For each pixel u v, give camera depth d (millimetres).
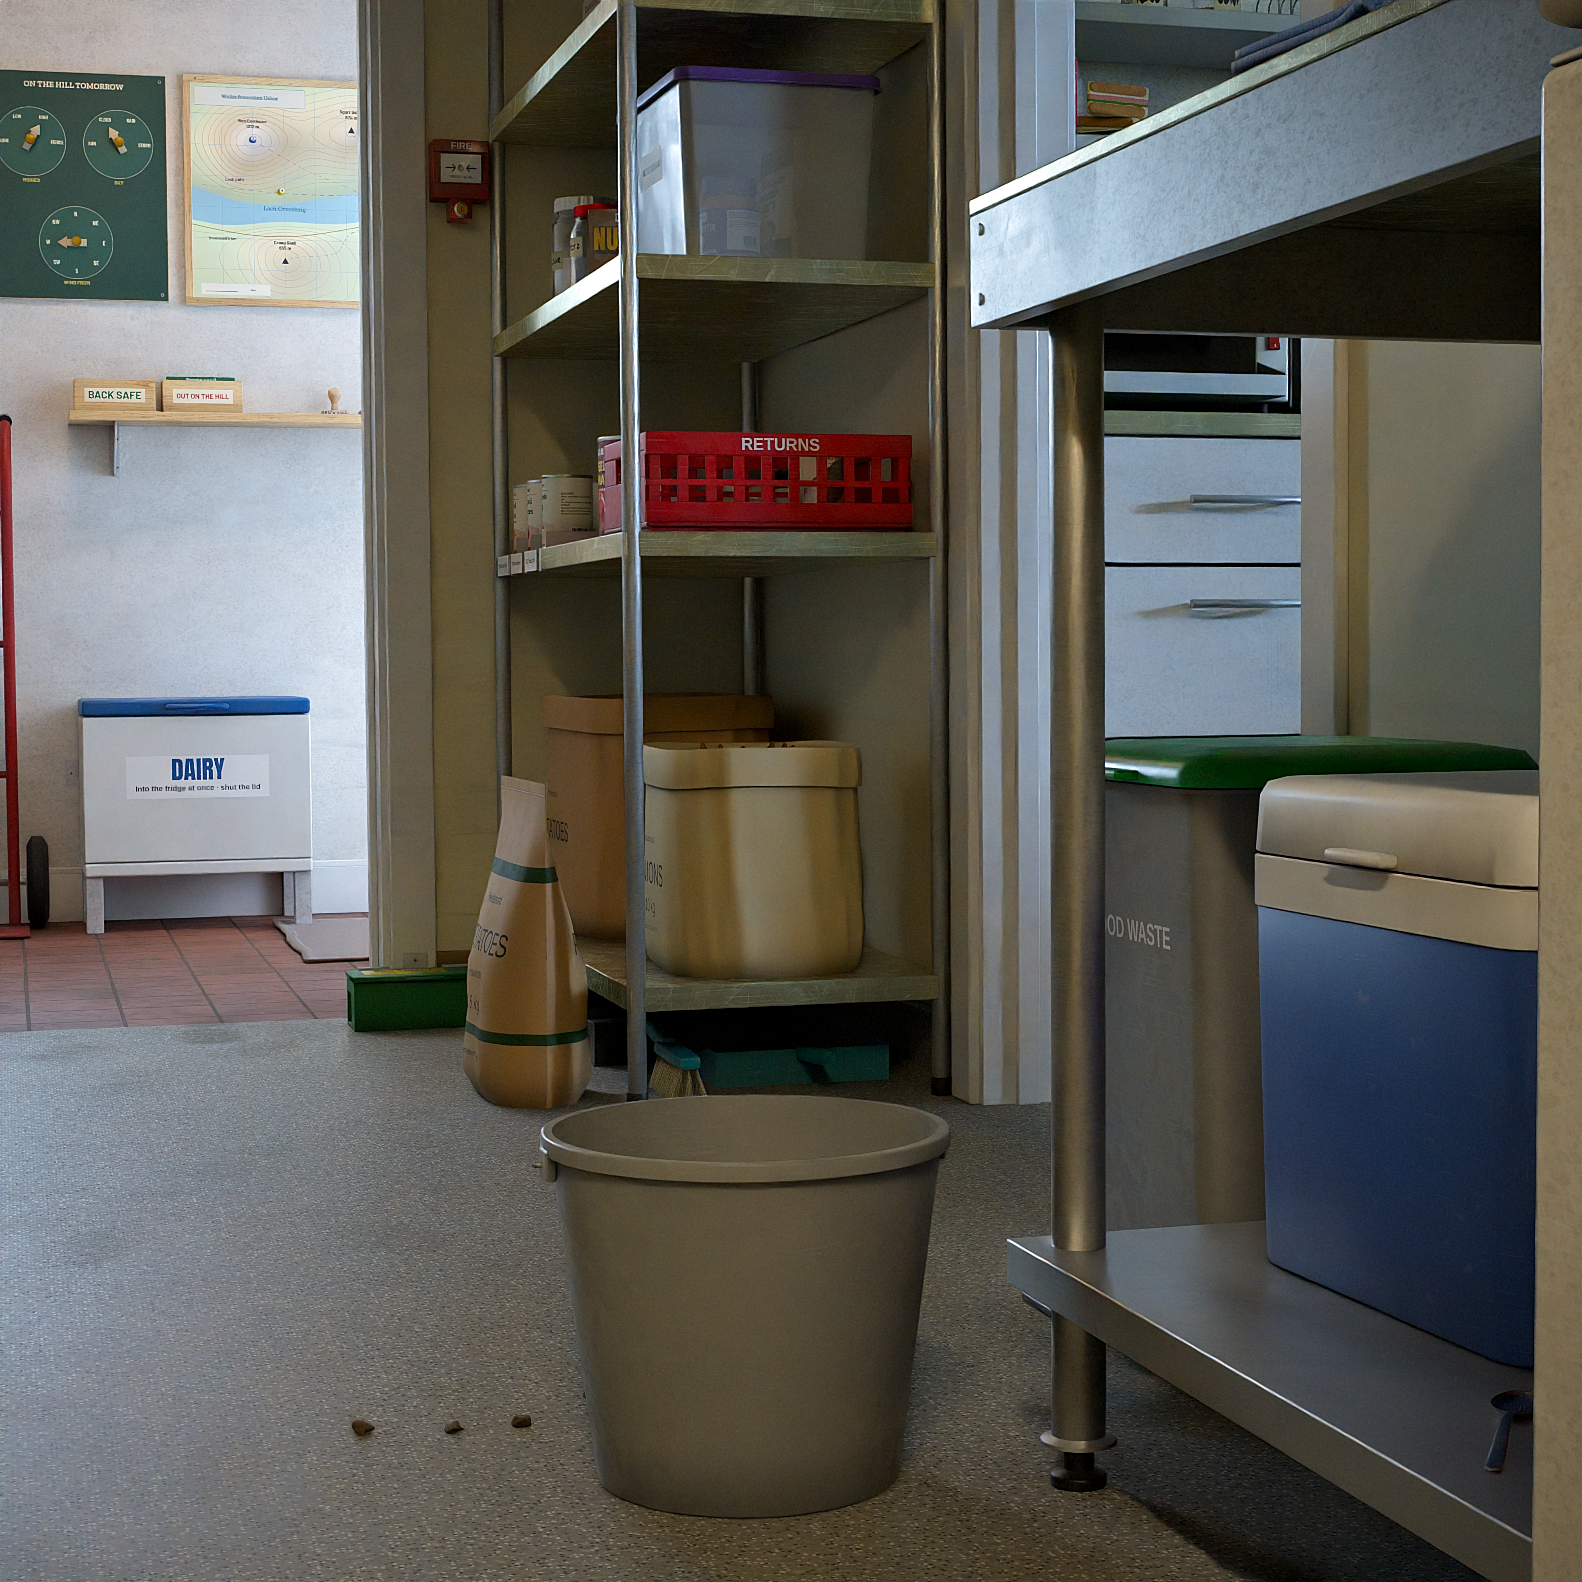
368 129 4387
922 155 3719
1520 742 2282
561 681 4483
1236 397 3791
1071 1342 1918
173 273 6148
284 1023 4412
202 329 6172
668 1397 1864
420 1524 1861
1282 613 3716
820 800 3626
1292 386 3929
